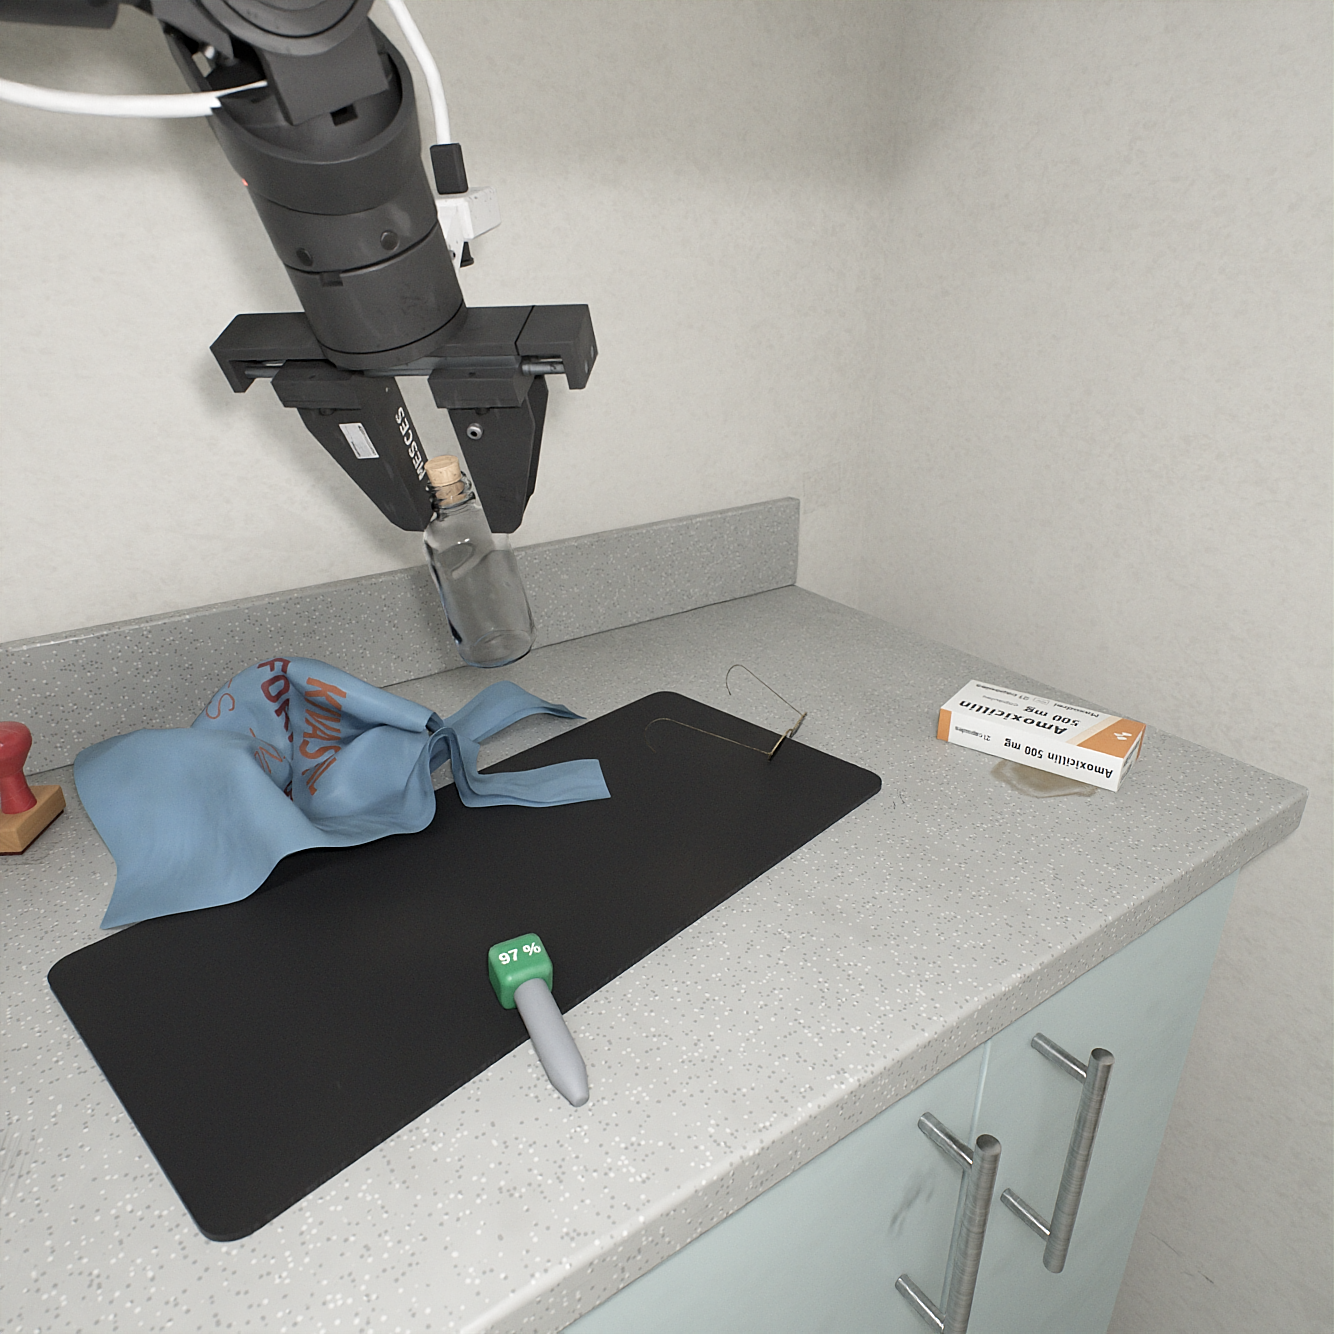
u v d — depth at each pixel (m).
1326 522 0.657
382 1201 0.341
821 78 0.811
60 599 0.613
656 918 0.479
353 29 0.269
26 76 0.521
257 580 0.680
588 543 0.810
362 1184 0.348
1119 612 0.801
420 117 0.641
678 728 0.670
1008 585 0.888
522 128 0.682
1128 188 0.715
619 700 0.722
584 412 0.787
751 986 0.440
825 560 1.010
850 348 0.932
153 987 0.436
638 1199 0.342
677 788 0.595
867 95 0.844
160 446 0.617
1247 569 0.708
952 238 0.851
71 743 0.628
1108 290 0.745
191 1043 0.405
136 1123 0.368
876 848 0.542
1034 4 0.741
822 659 0.793
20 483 0.580
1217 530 0.719
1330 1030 0.737
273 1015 0.419
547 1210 0.338
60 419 0.581
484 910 0.486
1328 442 0.645
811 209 0.850
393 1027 0.413
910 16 0.834
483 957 0.453
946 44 0.811
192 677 0.659
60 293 0.561
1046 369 0.805
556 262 0.730
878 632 0.848
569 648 0.818
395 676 0.747
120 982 0.439
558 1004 0.425
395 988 0.434
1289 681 0.702
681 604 0.892
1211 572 0.730
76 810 0.583
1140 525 0.768
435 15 0.626
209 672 0.664
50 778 0.619
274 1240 0.328
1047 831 0.557
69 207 0.550
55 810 0.569
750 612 0.897
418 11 0.620
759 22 0.761
